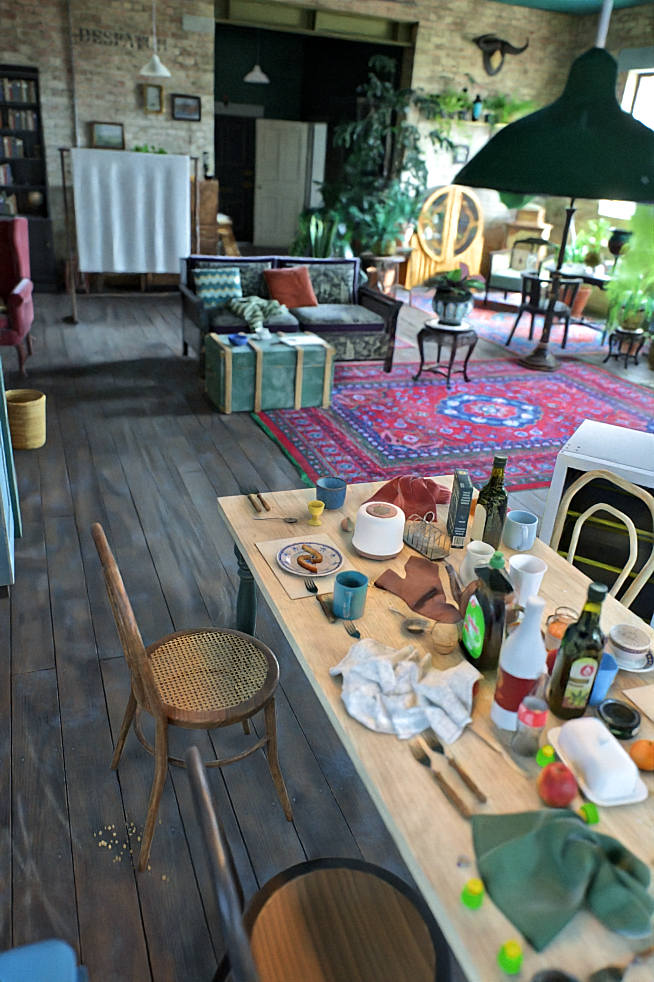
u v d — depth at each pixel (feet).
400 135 32.130
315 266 21.337
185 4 26.713
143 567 10.855
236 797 7.194
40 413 14.289
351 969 4.283
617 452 8.557
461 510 6.689
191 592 10.352
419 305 30.563
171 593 10.295
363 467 14.739
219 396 16.923
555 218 34.809
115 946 5.803
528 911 3.573
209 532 11.948
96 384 18.385
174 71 27.502
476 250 33.929
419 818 4.058
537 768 4.452
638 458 8.428
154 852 6.583
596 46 3.948
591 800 4.257
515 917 3.556
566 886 3.720
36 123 25.968
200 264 20.191
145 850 6.331
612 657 4.962
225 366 16.533
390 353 20.825
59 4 25.405
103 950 5.768
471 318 28.894
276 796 7.239
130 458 14.408
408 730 4.607
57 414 16.304
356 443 15.898
